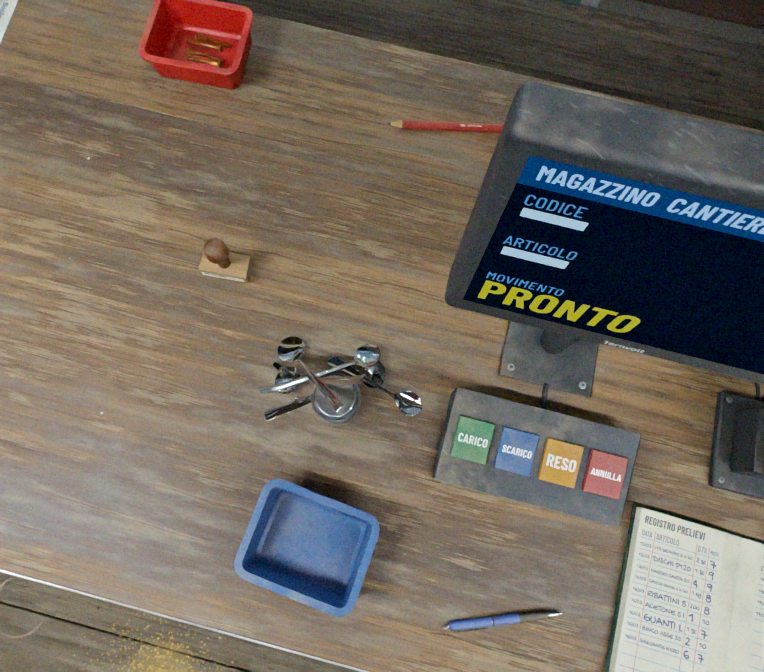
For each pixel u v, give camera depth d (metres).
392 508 0.677
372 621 0.648
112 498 0.674
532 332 0.724
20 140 0.781
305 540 0.663
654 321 0.438
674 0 1.917
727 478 0.680
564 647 0.645
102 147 0.781
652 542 0.657
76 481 0.678
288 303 0.734
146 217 0.758
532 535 0.672
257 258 0.747
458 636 0.646
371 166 0.781
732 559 0.658
